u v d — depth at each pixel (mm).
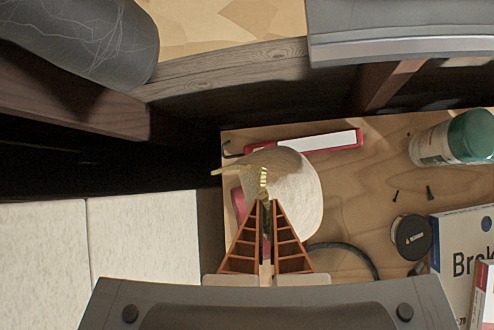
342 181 589
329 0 91
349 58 90
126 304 92
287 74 640
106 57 112
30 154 932
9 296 208
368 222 571
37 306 239
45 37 85
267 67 593
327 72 636
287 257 131
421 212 546
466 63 563
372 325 63
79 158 1189
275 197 191
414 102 935
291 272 124
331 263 585
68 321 277
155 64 144
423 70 621
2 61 339
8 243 216
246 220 154
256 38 231
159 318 69
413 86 749
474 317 411
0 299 198
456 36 72
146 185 1655
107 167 1403
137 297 94
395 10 86
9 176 830
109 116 607
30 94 395
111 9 104
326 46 82
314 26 92
